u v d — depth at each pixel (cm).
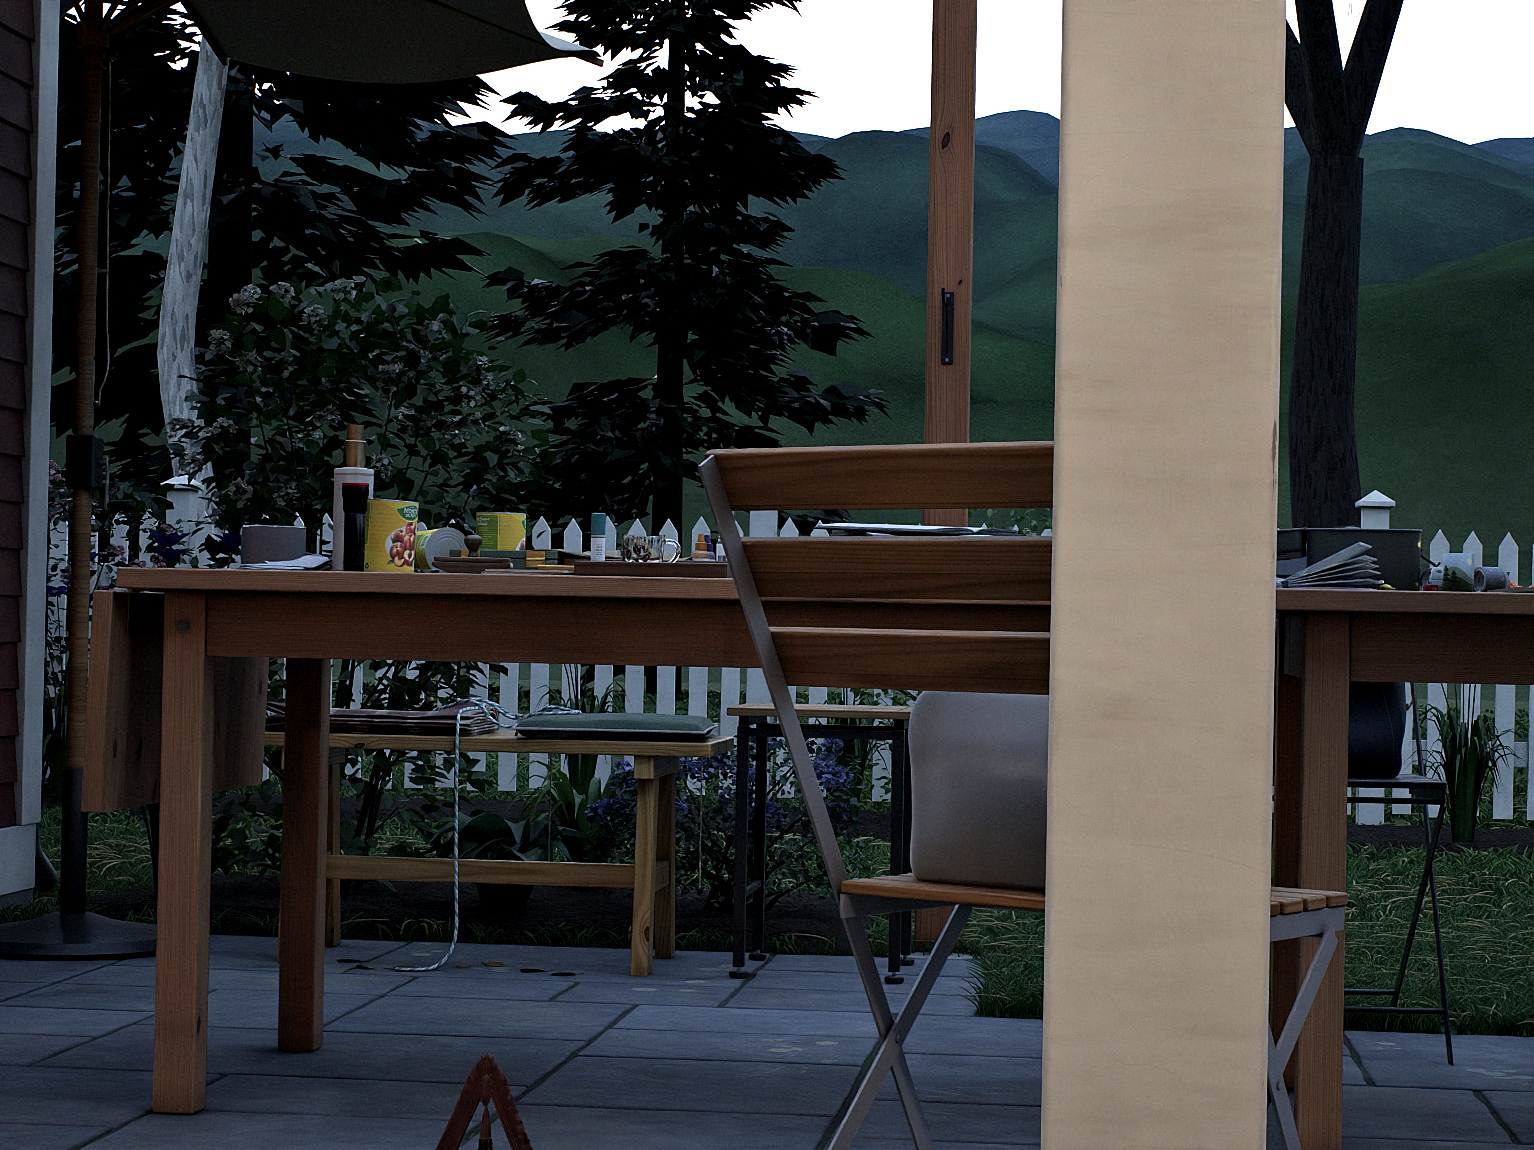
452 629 389.9
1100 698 155.7
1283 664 434.4
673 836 586.6
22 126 632.0
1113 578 155.7
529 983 541.9
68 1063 435.1
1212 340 155.3
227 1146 370.0
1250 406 155.0
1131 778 155.4
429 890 676.6
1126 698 155.5
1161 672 155.3
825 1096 419.0
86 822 583.8
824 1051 463.0
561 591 382.4
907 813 582.8
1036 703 255.6
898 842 552.9
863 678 252.2
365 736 564.0
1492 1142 392.5
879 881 262.2
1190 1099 154.8
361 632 391.4
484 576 383.6
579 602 387.9
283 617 392.7
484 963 570.6
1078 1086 155.5
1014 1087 430.3
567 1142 377.9
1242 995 154.6
